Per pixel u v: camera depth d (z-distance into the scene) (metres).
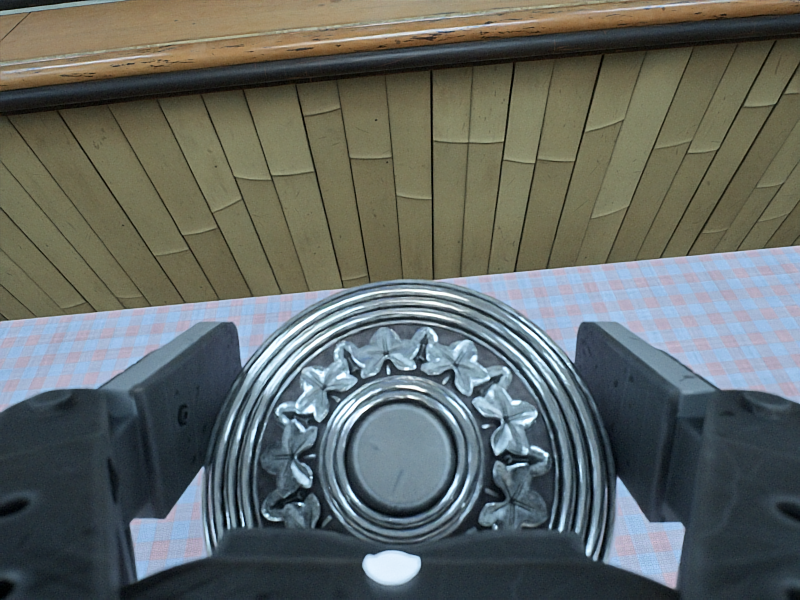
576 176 0.669
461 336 0.094
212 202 0.646
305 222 0.689
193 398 0.082
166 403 0.073
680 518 0.065
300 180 0.631
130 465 0.066
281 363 0.093
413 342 0.092
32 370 0.297
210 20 0.493
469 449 0.079
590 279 0.317
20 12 0.547
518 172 0.653
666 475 0.069
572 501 0.078
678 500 0.066
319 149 0.599
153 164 0.592
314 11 0.491
